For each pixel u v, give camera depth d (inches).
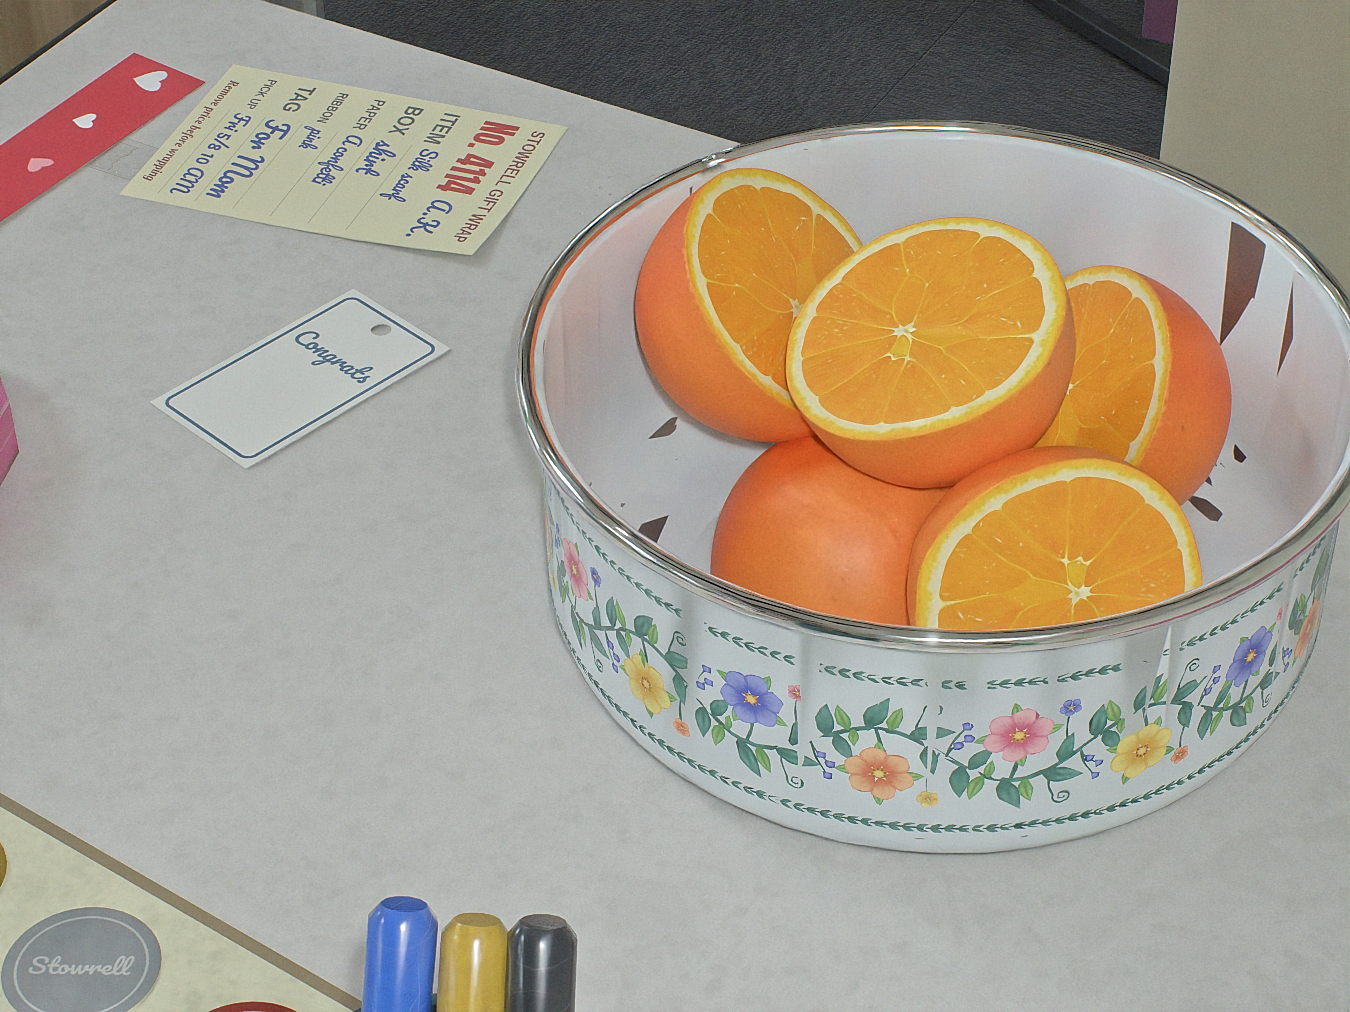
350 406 34.31
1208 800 29.36
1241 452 32.58
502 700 30.54
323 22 41.08
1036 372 28.72
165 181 38.02
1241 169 55.22
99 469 33.51
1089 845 28.90
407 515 32.85
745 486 31.03
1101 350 31.54
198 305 35.94
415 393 34.56
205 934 27.92
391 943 21.67
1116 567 29.18
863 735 27.31
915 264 30.30
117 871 28.57
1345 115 53.42
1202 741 28.25
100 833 29.12
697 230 30.46
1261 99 54.12
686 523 32.62
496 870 28.70
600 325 31.63
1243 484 32.53
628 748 29.98
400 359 35.00
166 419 34.21
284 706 30.50
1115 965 27.71
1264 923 28.10
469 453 33.69
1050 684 26.81
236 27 41.00
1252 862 28.71
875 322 29.98
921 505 30.43
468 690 30.66
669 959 27.81
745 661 27.31
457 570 32.12
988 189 32.89
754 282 30.75
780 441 31.25
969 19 110.43
